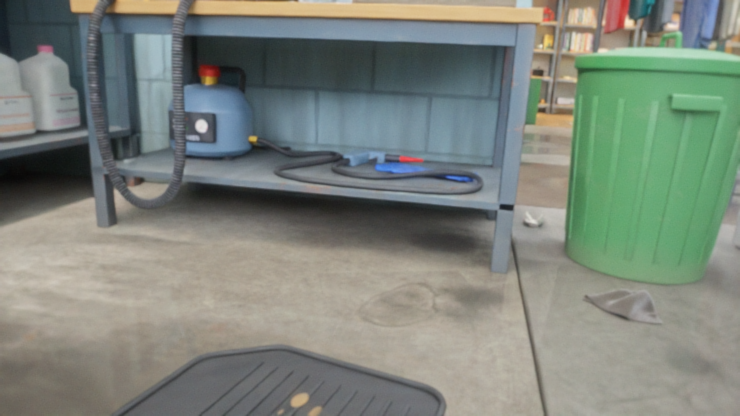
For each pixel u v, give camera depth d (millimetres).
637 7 2925
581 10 6780
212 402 724
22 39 2011
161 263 1239
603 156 1245
